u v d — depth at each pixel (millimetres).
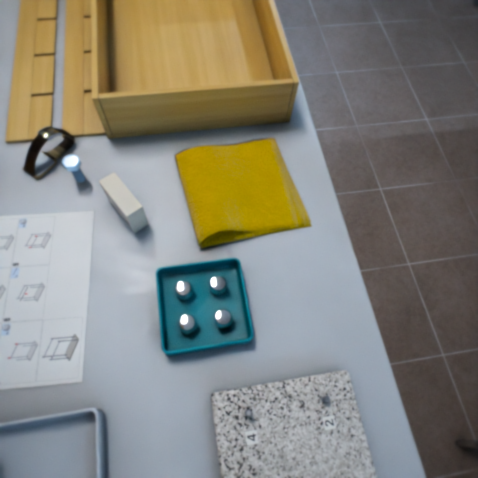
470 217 1424
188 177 488
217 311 414
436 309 1265
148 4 639
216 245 465
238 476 351
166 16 629
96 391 389
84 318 419
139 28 613
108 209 478
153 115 498
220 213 456
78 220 469
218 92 481
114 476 359
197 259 456
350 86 1679
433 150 1551
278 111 530
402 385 1157
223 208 462
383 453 379
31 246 451
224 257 459
